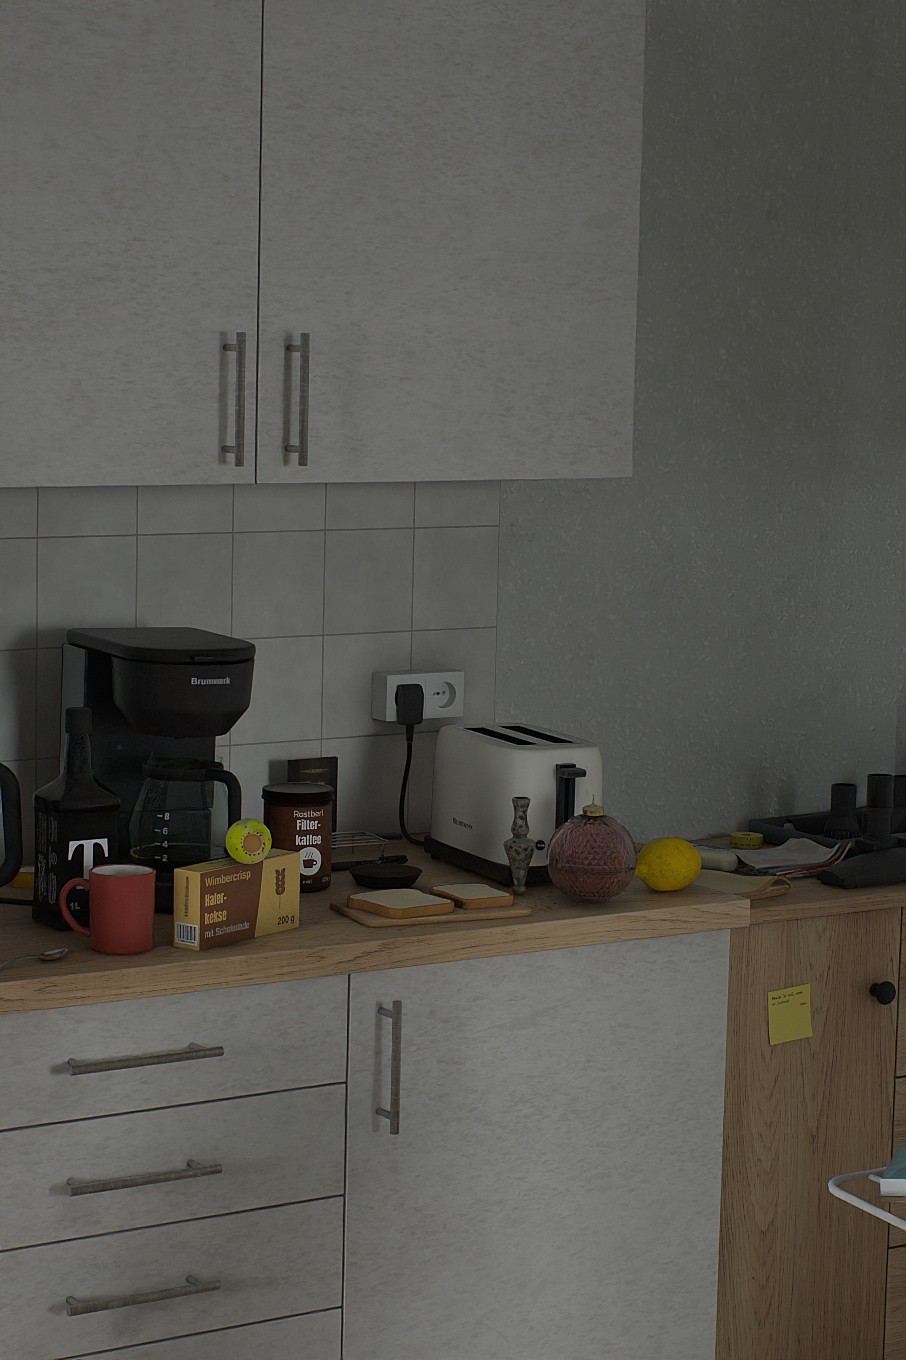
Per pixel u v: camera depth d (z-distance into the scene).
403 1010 3.861
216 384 3.896
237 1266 3.769
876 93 4.864
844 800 4.758
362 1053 3.834
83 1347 3.662
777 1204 4.391
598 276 4.202
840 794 4.758
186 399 3.875
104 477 3.824
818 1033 4.397
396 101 3.994
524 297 4.139
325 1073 3.807
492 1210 3.973
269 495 4.331
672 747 4.790
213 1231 3.744
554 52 4.120
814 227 4.826
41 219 3.737
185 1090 3.699
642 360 4.672
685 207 4.683
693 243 4.700
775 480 4.842
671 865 4.103
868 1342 4.521
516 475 4.165
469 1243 3.959
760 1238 4.381
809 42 4.779
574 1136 4.033
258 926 3.781
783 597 4.878
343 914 3.929
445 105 4.035
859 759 5.006
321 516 4.382
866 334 4.910
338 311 3.982
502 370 4.133
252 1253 3.778
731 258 4.743
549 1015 3.988
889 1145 4.498
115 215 3.791
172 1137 3.697
